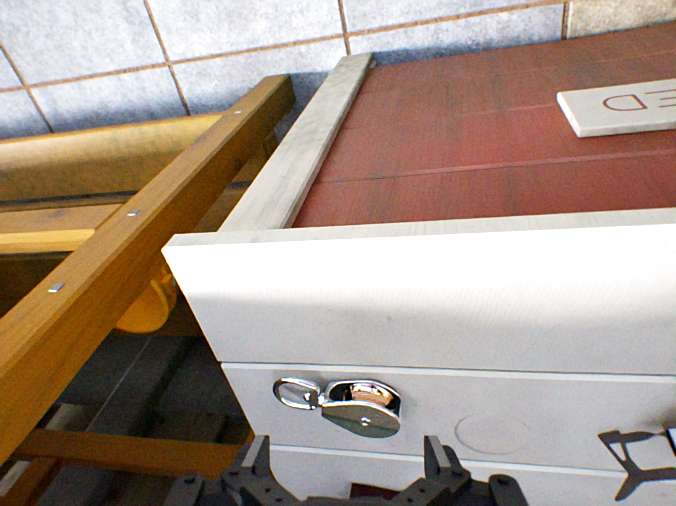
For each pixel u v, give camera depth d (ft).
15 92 2.748
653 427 0.949
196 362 3.520
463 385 0.982
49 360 0.942
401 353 0.957
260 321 0.981
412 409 1.067
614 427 0.971
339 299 0.897
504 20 2.044
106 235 1.221
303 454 1.281
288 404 1.077
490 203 1.007
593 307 0.793
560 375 0.916
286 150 1.383
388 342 0.944
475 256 0.775
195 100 2.555
